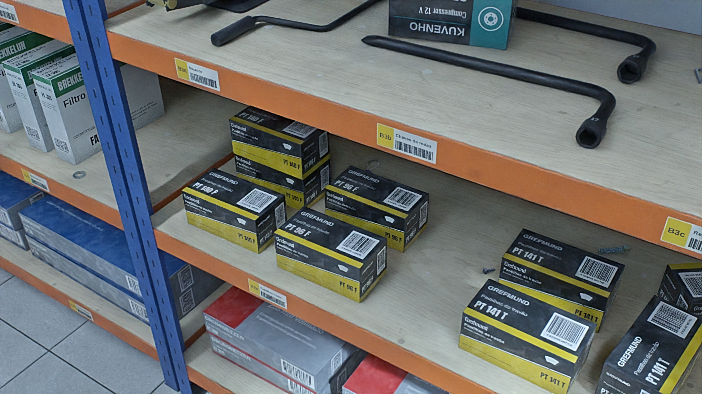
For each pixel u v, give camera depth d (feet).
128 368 5.373
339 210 4.056
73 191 4.460
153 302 4.625
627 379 2.944
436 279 3.763
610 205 2.324
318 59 3.104
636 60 2.844
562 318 3.193
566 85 2.811
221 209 3.906
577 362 3.035
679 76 2.936
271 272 3.822
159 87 5.081
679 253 3.915
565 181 2.374
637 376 2.925
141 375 5.318
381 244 3.624
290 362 4.406
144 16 3.522
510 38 3.237
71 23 3.499
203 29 3.383
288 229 3.729
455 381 3.276
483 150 2.503
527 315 3.211
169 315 4.592
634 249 3.941
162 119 5.160
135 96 4.918
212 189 4.028
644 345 3.059
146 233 4.190
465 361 3.312
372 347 3.509
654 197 2.263
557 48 3.168
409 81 2.927
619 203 2.302
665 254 3.904
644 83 2.890
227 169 4.626
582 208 2.392
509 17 3.057
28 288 6.092
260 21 3.375
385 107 2.753
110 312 5.309
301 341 4.523
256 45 3.230
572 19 3.303
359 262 3.513
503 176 2.508
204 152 4.795
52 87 4.329
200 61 3.112
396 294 3.675
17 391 5.211
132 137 3.913
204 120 5.142
